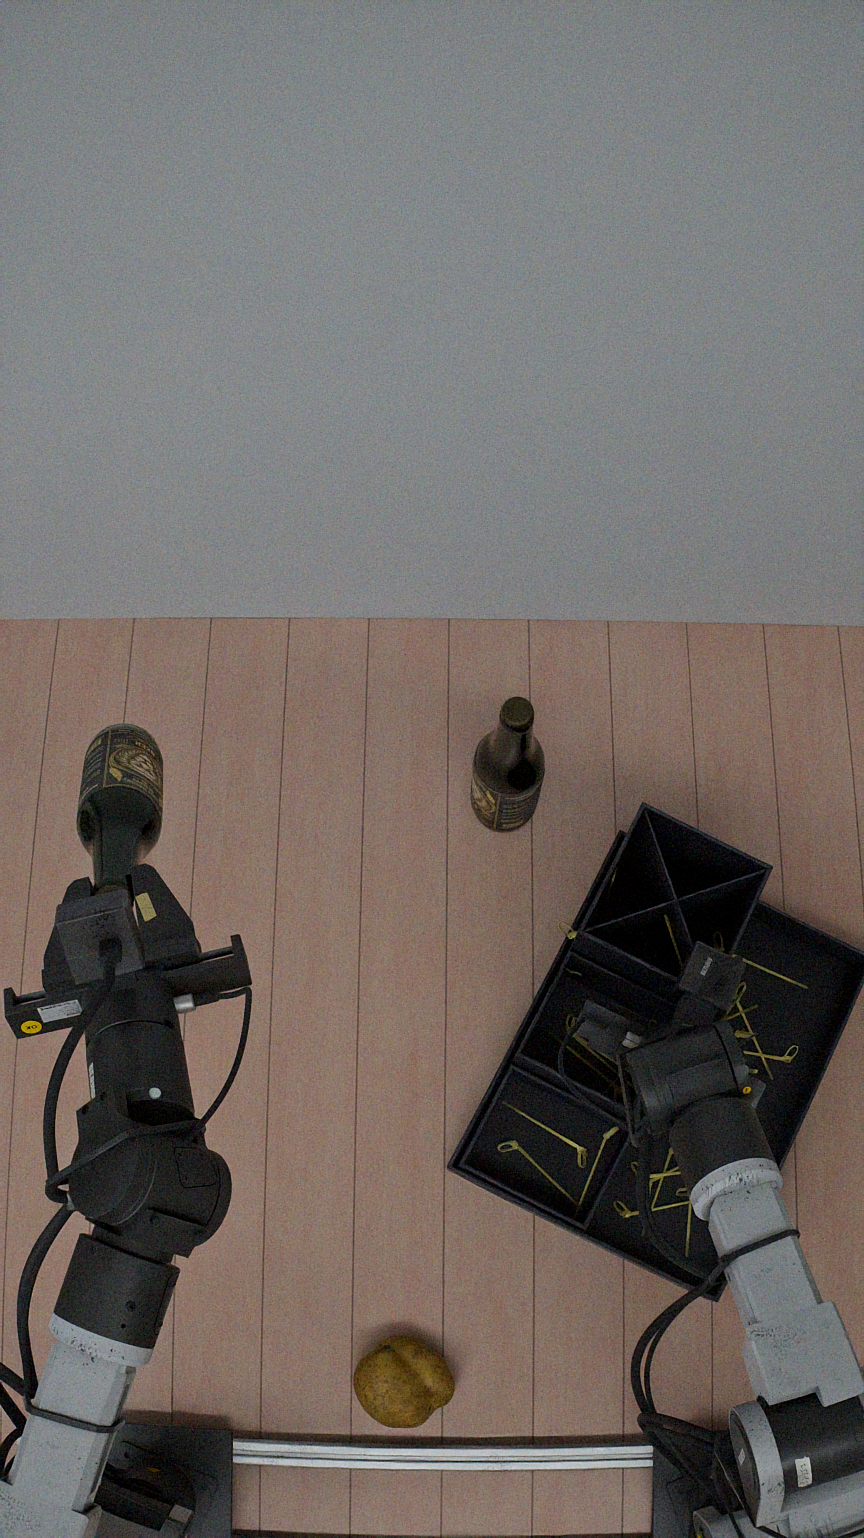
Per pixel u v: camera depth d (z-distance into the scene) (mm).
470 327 888
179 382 947
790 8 616
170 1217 681
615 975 1113
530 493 1094
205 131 712
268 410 983
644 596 1267
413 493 1096
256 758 1271
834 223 773
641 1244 1120
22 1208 1131
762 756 1272
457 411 984
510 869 1236
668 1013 1134
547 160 735
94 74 665
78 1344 653
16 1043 1180
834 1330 711
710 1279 772
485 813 1201
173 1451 1038
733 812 1253
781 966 1201
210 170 742
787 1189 1138
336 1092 1169
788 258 808
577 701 1290
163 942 805
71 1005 790
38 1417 650
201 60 660
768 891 1228
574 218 783
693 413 979
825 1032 1180
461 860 1239
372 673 1300
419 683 1296
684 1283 1072
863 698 1292
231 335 896
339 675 1299
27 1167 1143
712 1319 1101
